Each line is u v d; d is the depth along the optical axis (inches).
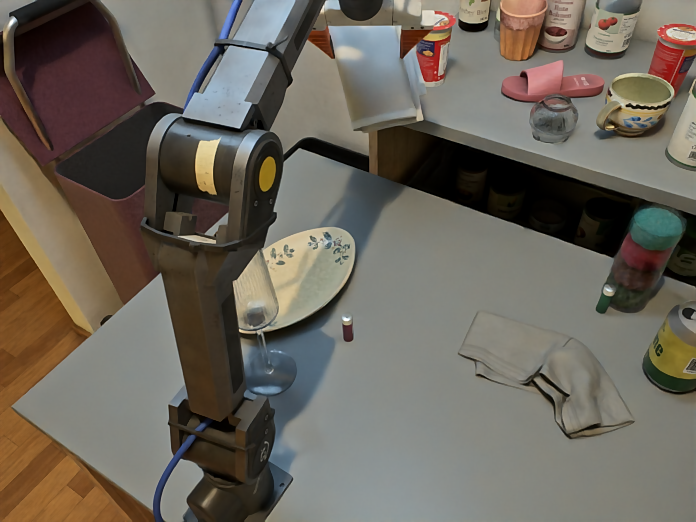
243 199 15.90
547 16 41.75
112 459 27.27
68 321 73.05
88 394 29.73
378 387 29.23
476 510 24.93
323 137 69.54
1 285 77.82
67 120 50.68
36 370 68.22
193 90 18.65
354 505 25.29
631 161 33.93
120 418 28.71
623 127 34.78
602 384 28.35
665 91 34.70
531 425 27.48
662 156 34.11
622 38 40.63
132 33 58.14
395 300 33.05
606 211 50.90
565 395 27.95
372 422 27.93
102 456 27.39
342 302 33.13
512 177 55.00
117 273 56.86
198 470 26.70
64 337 71.35
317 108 66.93
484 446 26.86
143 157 58.13
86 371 30.70
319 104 66.34
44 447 61.50
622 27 40.01
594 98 38.65
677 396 28.20
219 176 15.96
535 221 53.26
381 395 28.91
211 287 16.85
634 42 43.52
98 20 52.85
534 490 25.40
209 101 16.67
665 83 34.59
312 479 26.16
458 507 25.04
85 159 52.40
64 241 60.29
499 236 36.21
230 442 21.21
